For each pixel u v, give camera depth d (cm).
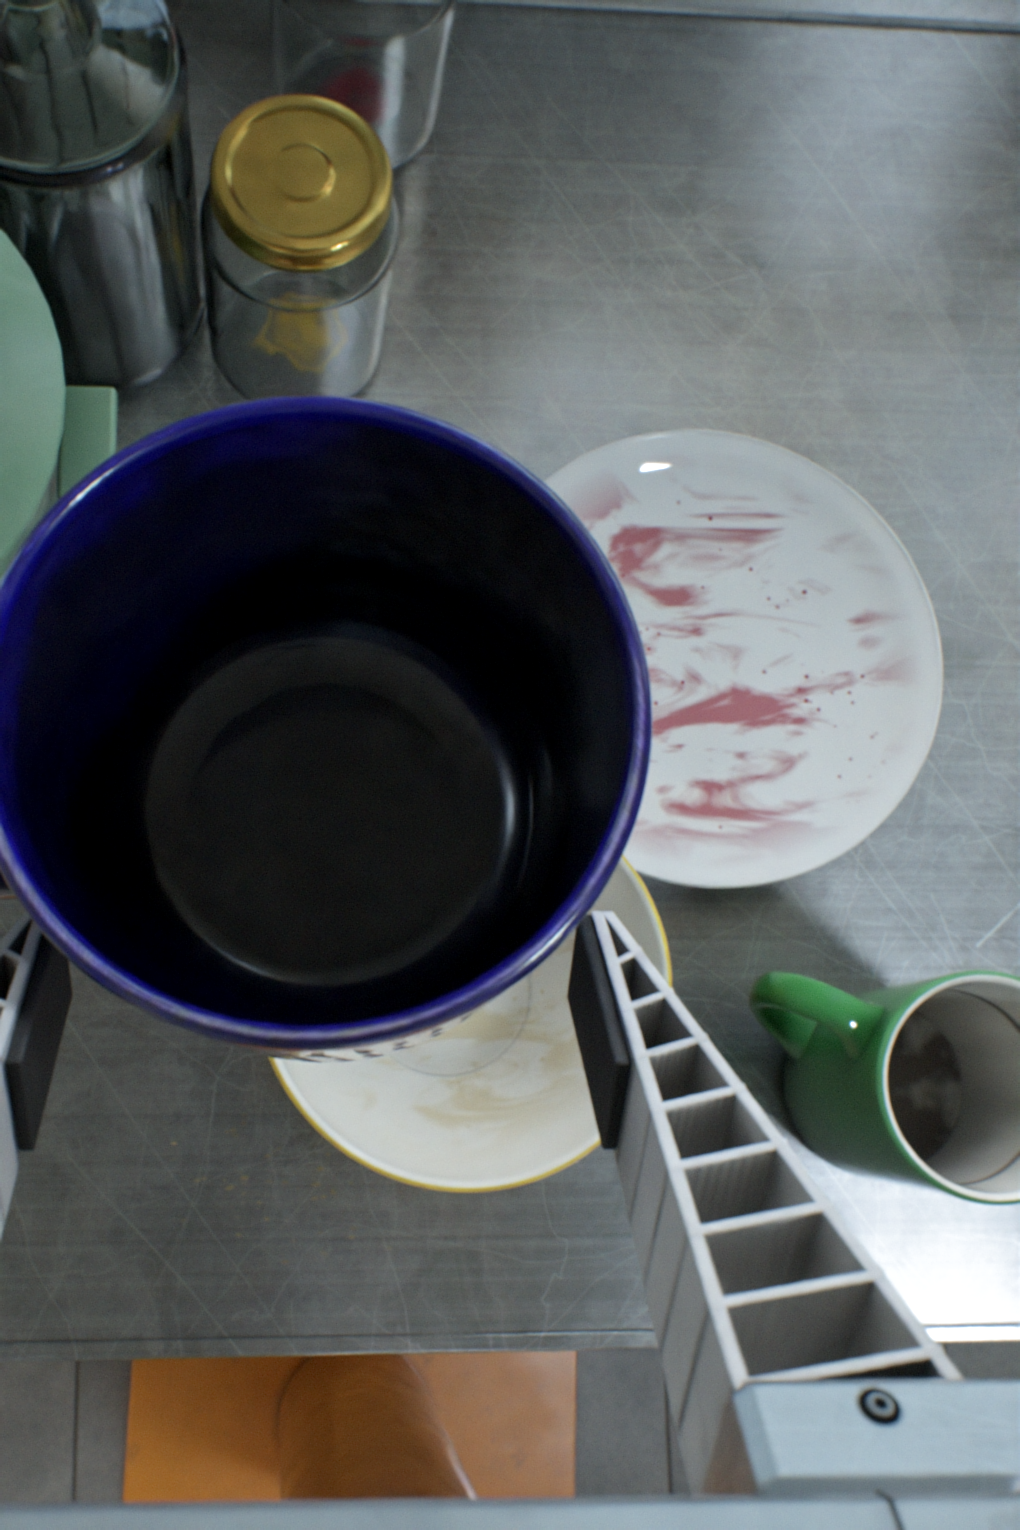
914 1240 54.9
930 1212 55.2
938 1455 11.9
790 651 58.2
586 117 62.6
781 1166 15.5
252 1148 53.6
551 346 60.5
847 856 57.5
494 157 61.9
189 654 24.4
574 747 21.8
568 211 61.7
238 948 24.0
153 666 24.0
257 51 61.9
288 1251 53.1
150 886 24.0
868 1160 49.5
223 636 24.5
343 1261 53.2
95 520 18.5
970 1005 51.5
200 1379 136.8
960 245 62.9
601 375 60.4
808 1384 12.4
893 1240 54.9
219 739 24.8
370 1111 51.2
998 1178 48.5
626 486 58.3
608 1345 53.3
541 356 60.4
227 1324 52.4
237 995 23.5
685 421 60.3
